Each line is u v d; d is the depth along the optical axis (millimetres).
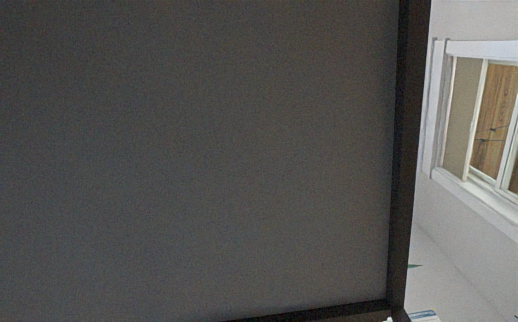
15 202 646
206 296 802
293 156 619
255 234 710
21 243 698
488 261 1950
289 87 554
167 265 746
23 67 520
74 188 635
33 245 702
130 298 796
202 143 598
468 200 2028
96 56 516
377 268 777
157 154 606
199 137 592
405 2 473
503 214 1753
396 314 779
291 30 509
